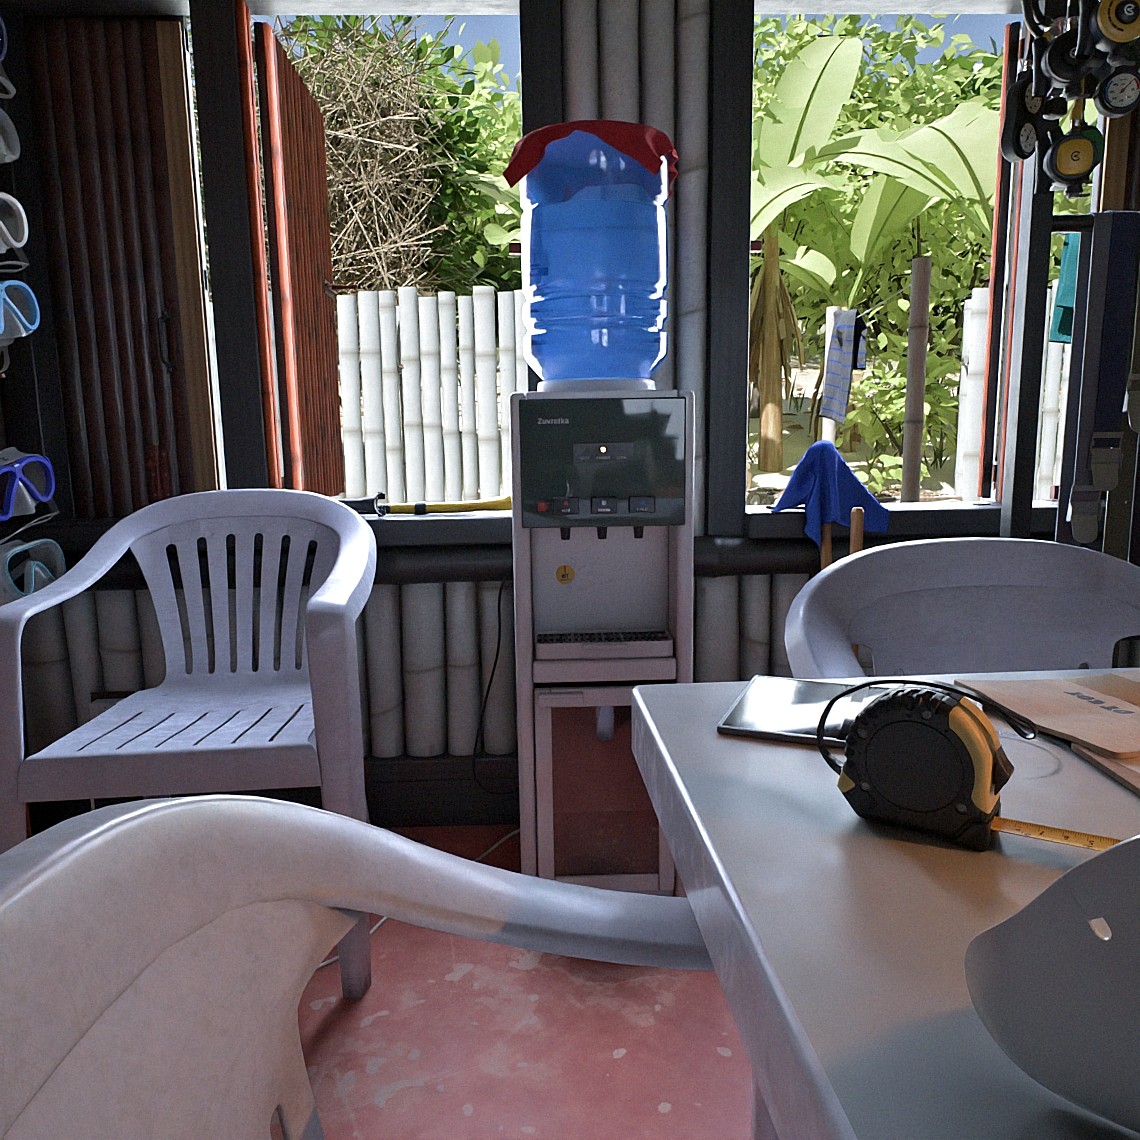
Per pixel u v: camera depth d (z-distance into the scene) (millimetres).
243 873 401
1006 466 1659
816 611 990
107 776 1340
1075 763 513
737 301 1851
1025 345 1594
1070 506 1647
